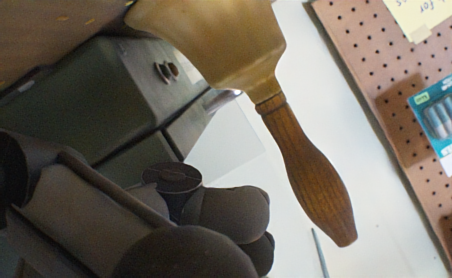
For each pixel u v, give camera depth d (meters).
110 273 0.066
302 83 0.817
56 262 0.069
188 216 0.113
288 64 0.813
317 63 0.809
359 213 0.853
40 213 0.073
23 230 0.071
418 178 0.817
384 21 0.773
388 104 0.798
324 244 0.868
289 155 0.256
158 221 0.073
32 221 0.072
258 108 0.254
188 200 0.114
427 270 0.864
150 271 0.062
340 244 0.265
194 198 0.114
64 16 0.177
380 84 0.793
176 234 0.066
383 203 0.846
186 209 0.113
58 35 0.200
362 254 0.867
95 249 0.069
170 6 0.222
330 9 0.776
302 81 0.817
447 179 0.814
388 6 0.767
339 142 0.832
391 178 0.837
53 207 0.073
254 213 0.112
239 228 0.112
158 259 0.063
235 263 0.065
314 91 0.818
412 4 0.763
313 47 0.805
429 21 0.766
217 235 0.069
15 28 0.156
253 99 0.254
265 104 0.251
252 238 0.115
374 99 0.798
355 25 0.778
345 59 0.789
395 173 0.835
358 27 0.778
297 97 0.822
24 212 0.073
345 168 0.839
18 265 0.095
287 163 0.259
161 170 0.119
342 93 0.816
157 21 0.232
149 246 0.065
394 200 0.844
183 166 0.122
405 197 0.841
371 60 0.786
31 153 0.076
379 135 0.824
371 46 0.782
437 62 0.778
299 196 0.259
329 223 0.257
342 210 0.256
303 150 0.254
